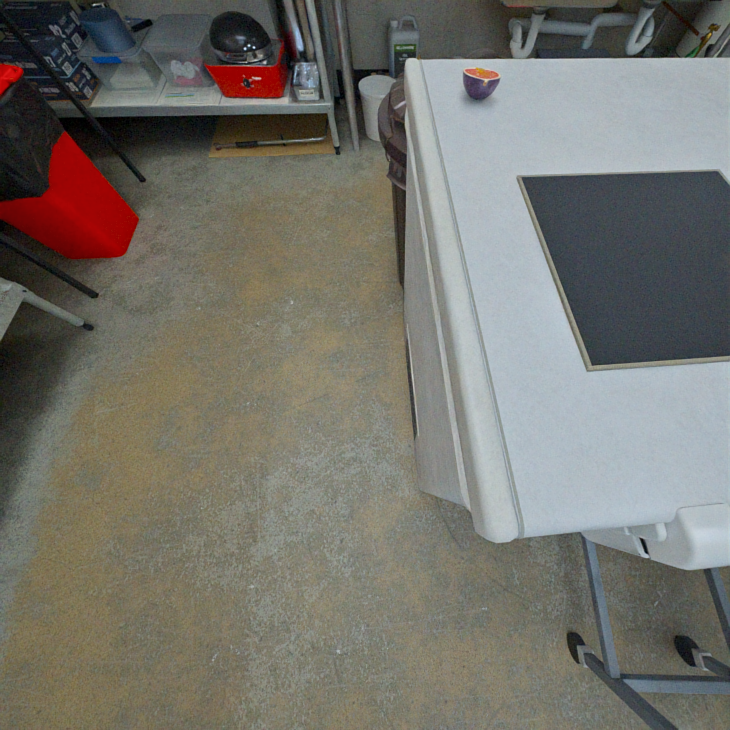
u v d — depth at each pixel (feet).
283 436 3.571
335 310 4.331
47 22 4.483
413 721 2.598
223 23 4.299
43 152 3.500
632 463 0.741
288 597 2.933
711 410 0.804
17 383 3.751
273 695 2.642
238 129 6.048
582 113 1.391
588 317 0.902
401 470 3.449
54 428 3.537
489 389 0.819
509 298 0.940
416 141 1.341
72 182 3.860
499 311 0.918
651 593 3.027
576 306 0.918
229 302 4.338
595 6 4.397
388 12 5.493
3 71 3.195
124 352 3.966
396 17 5.560
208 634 2.801
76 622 2.811
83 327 4.010
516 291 0.952
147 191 5.251
